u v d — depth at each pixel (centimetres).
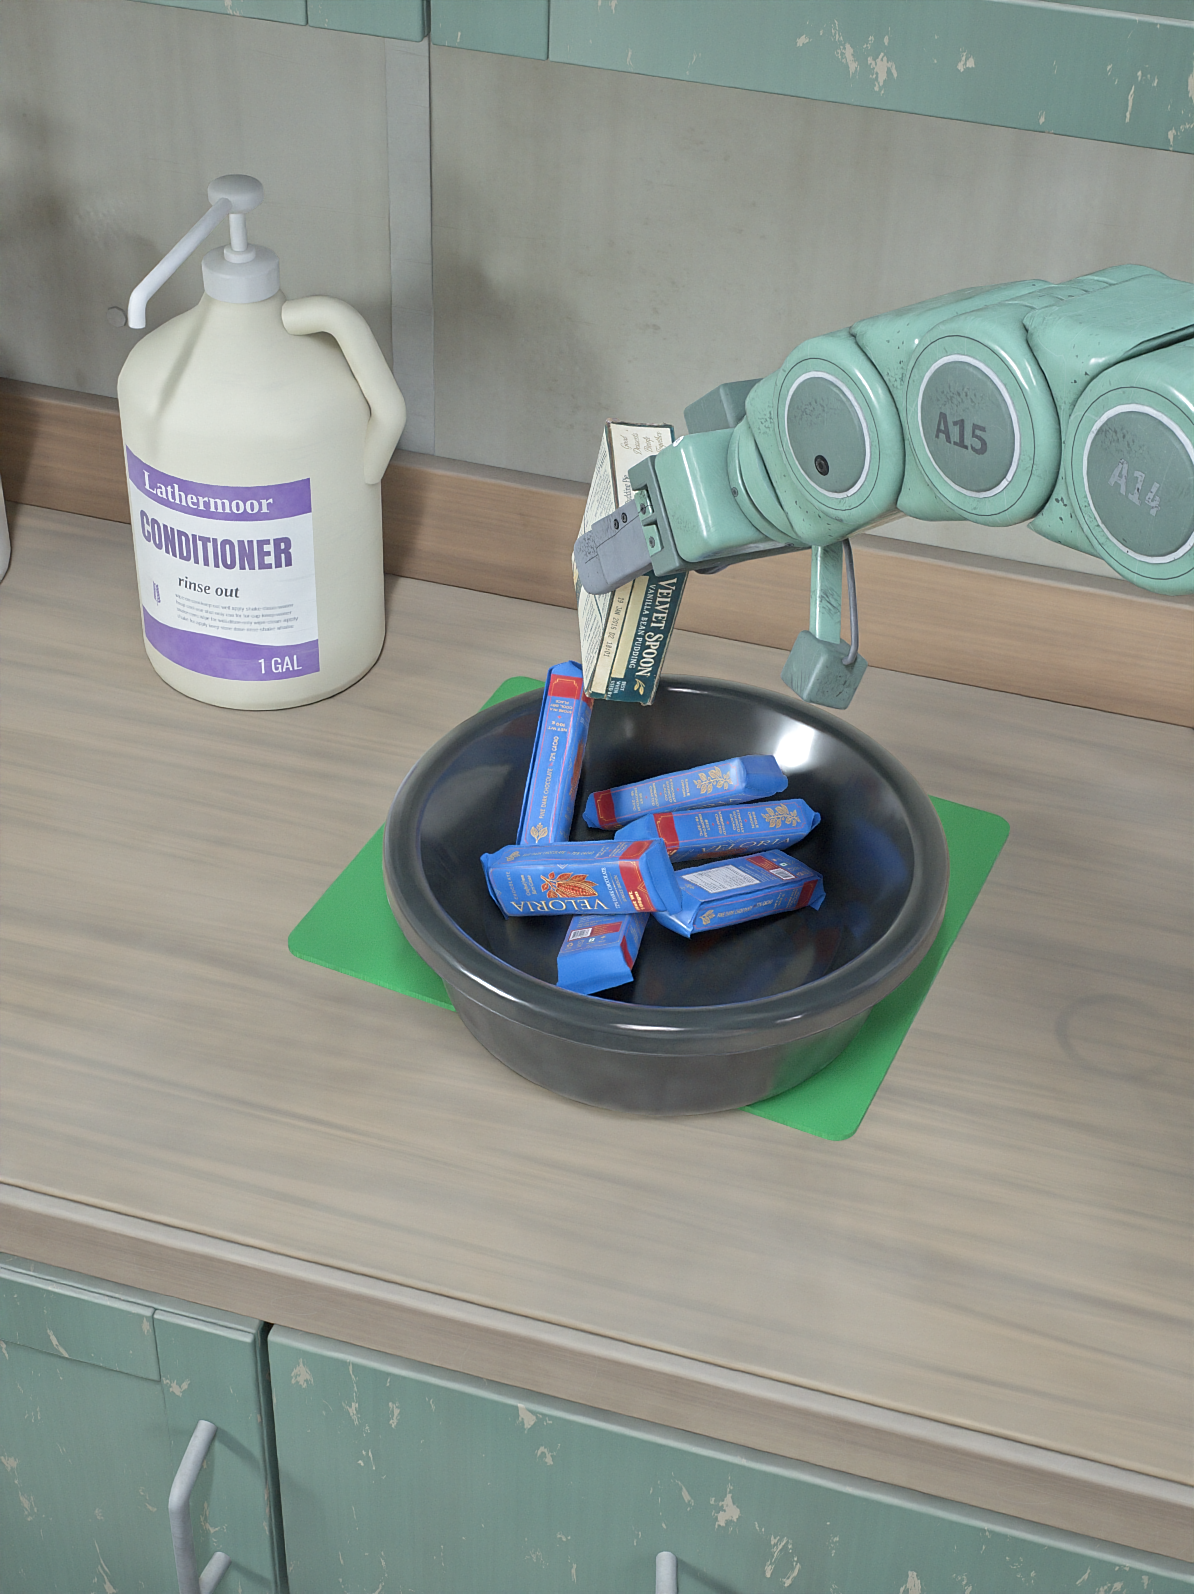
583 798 138.4
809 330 148.0
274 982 133.7
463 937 120.9
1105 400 79.3
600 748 138.3
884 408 89.1
